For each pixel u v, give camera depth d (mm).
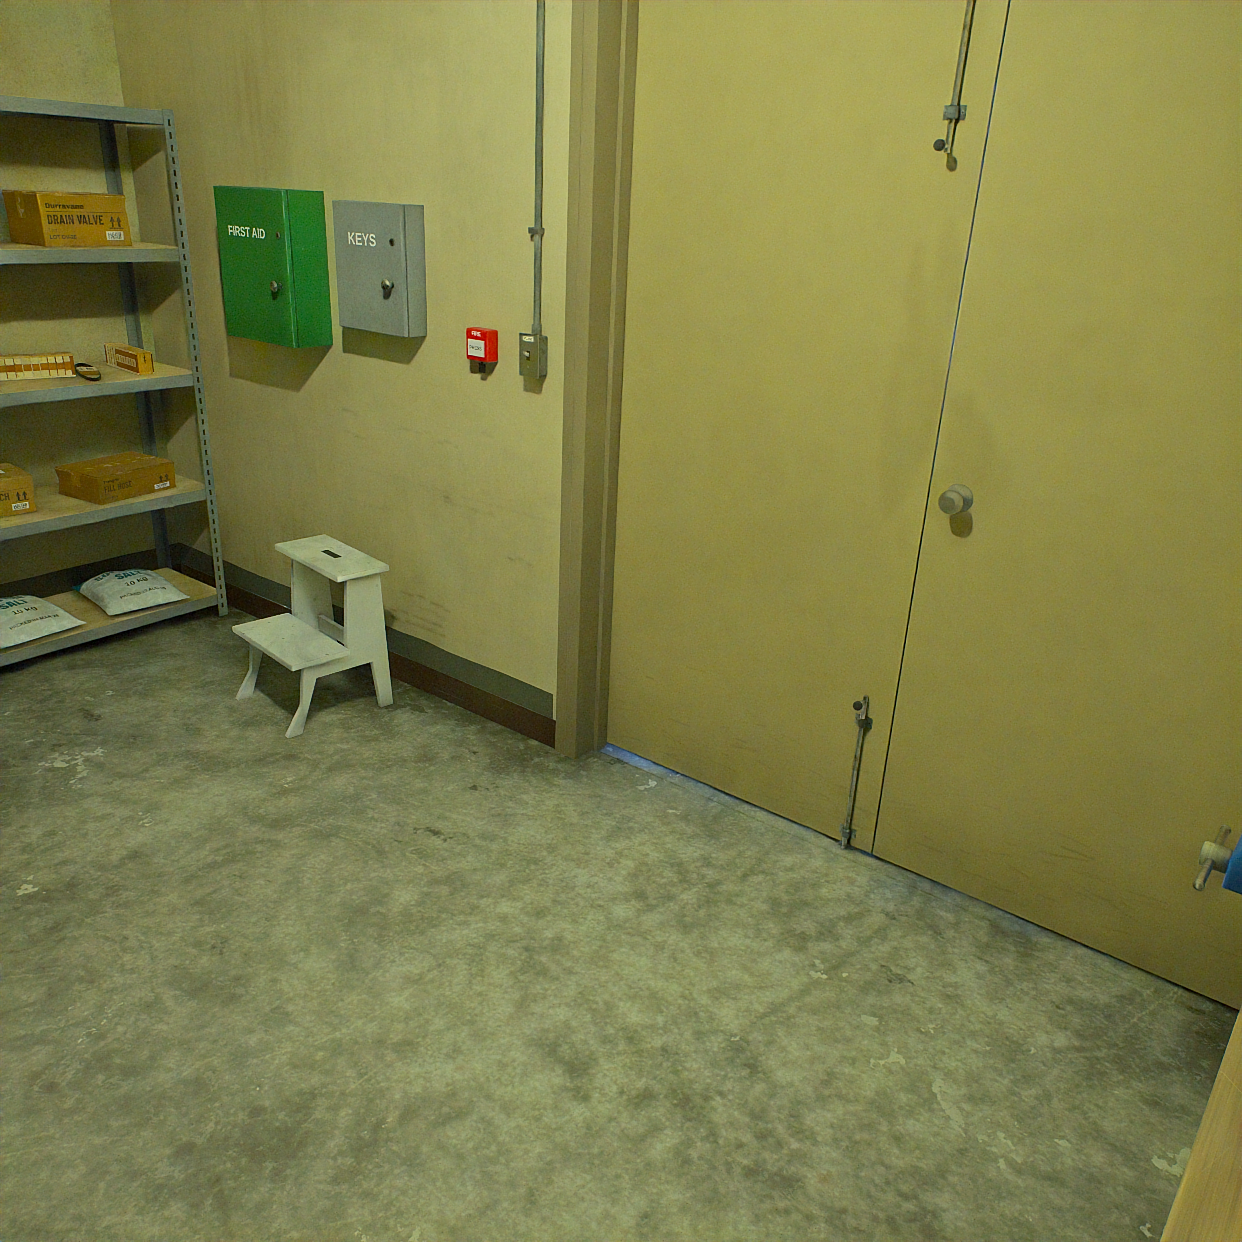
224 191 3339
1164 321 2065
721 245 2614
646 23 2579
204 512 4230
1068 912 2524
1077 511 2260
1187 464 2107
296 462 3753
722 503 2819
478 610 3362
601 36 2525
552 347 2876
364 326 3194
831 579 2676
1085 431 2207
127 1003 2238
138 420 4149
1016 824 2545
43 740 3239
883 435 2485
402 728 3396
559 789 3090
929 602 2527
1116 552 2234
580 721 3219
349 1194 1840
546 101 2671
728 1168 1917
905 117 2262
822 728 2816
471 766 3192
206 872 2661
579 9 2526
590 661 3176
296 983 2309
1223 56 1900
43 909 2509
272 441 3809
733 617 2899
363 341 3353
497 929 2500
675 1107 2038
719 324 2677
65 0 3582
